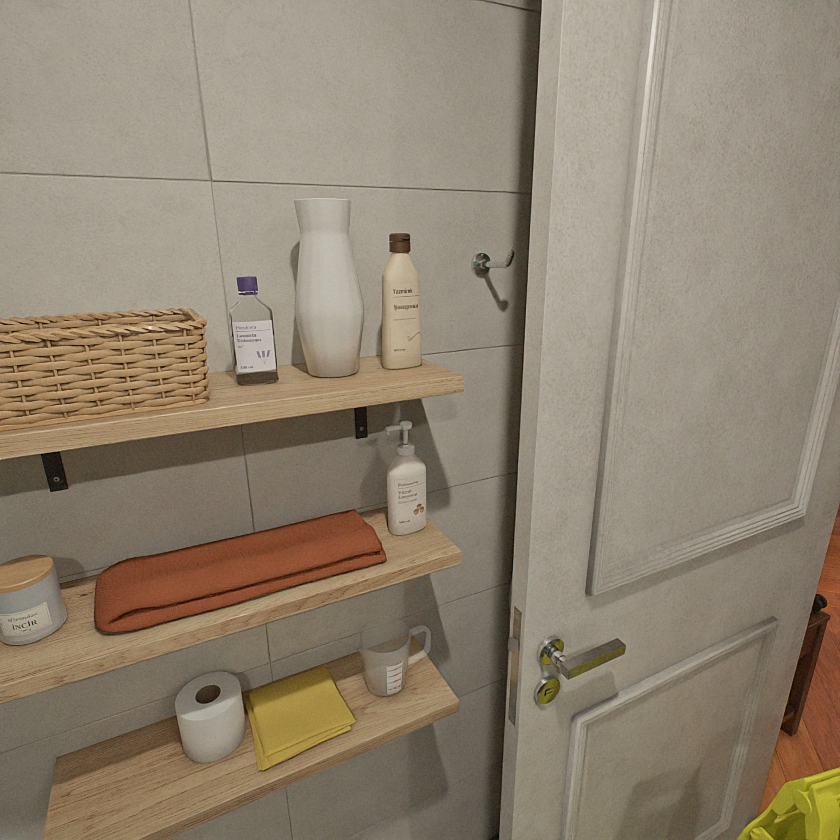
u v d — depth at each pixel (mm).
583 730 999
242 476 955
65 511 842
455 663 1334
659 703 1117
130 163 755
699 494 972
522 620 867
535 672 908
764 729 1410
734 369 916
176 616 771
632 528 911
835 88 832
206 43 756
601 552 872
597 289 735
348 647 1169
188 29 743
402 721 1007
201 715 907
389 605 1188
